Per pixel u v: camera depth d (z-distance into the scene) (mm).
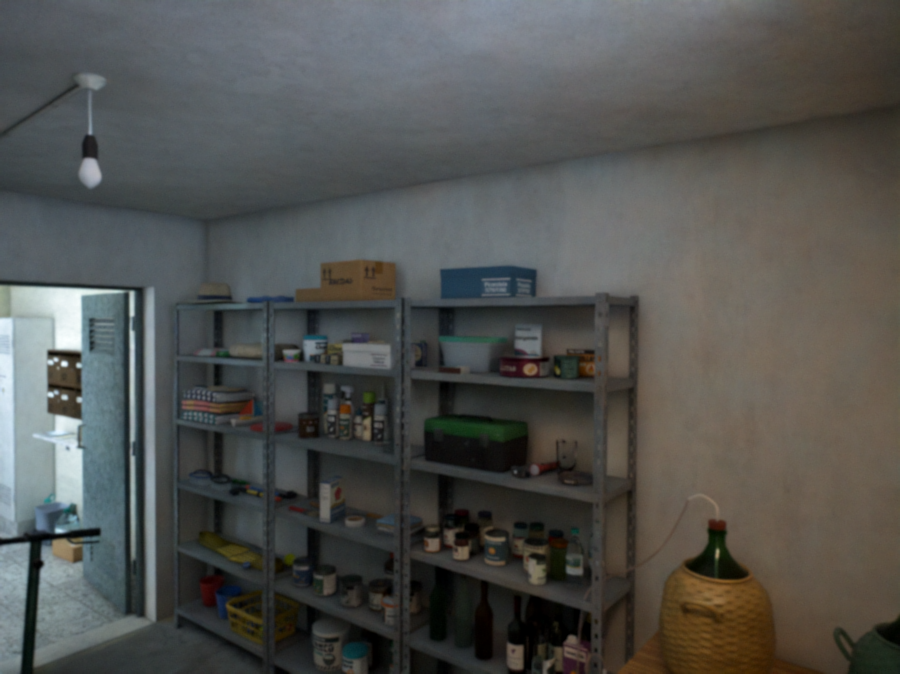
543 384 2317
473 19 1391
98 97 1893
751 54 1562
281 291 3704
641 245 2405
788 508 2116
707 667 1898
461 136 2265
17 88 1824
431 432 2694
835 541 2036
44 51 1572
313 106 1960
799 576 2099
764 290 2151
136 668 3414
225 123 2134
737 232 2200
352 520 3105
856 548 2002
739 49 1534
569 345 2593
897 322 1929
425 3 1323
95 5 1340
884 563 1958
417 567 3103
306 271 3568
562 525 2624
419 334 3074
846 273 2007
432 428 2691
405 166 2705
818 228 2052
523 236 2716
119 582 4073
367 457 2865
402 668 2778
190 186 3136
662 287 2360
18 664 3445
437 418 2721
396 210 3153
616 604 2486
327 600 3107
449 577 2985
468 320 2897
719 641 1887
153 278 3887
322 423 3506
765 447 2156
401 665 2774
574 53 1563
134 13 1374
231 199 3463
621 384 2300
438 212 2993
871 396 1972
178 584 3891
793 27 1418
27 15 1386
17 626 3872
